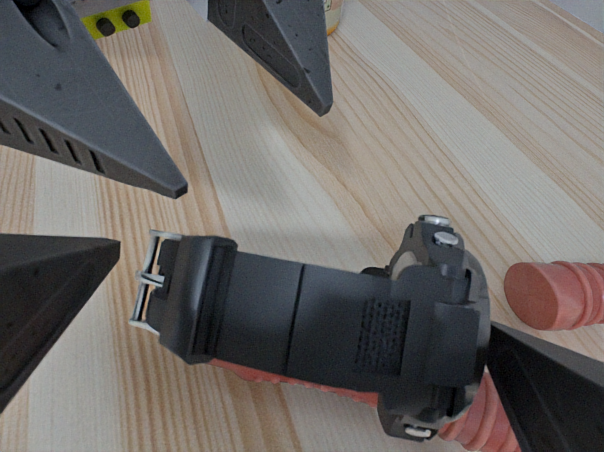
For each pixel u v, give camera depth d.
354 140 0.357
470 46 0.500
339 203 0.306
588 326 0.260
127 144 0.097
